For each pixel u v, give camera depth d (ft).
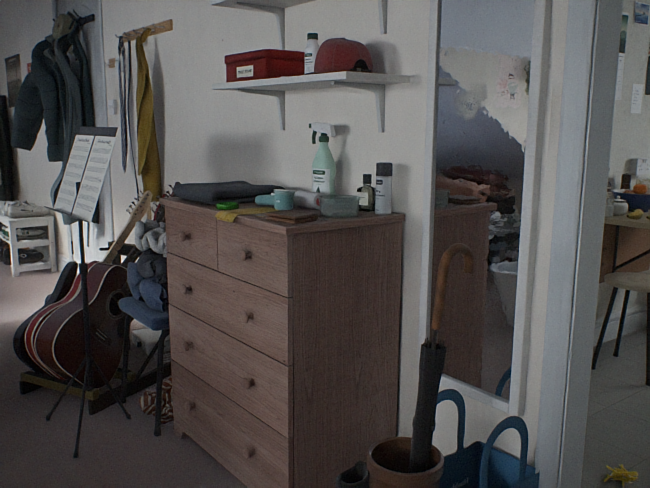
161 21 10.243
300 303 5.656
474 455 5.813
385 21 6.225
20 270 16.071
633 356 10.719
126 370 8.749
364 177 6.340
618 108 10.606
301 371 5.779
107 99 12.553
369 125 6.595
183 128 10.025
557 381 5.092
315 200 6.438
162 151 10.748
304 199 6.526
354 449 6.346
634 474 6.895
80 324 8.452
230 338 6.485
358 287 6.051
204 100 9.377
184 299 7.271
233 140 8.832
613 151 10.712
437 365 4.559
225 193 6.775
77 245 15.231
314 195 6.441
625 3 10.263
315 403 5.940
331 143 7.124
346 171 6.969
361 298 6.096
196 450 7.556
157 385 7.832
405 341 6.514
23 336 8.688
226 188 6.860
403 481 4.380
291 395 5.757
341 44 5.956
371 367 6.319
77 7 13.419
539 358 5.257
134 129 11.619
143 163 10.435
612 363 10.398
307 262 5.635
